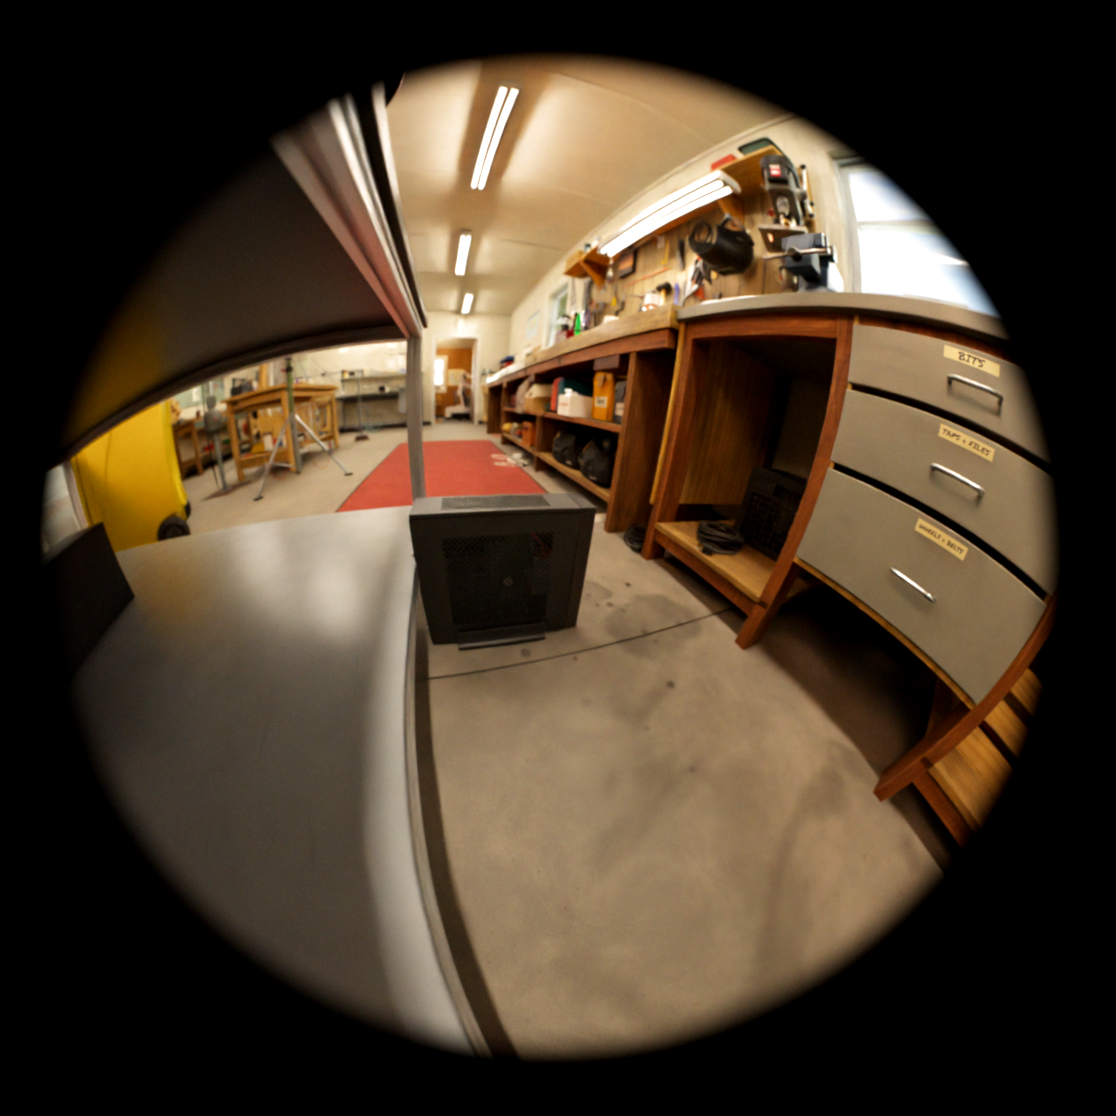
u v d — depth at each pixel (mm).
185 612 268
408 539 583
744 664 626
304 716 218
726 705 521
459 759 405
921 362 157
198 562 395
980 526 125
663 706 527
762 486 818
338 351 4274
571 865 267
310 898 72
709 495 1071
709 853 262
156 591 273
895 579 291
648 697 548
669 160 657
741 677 589
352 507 1309
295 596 377
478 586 576
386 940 66
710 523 910
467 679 556
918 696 407
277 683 239
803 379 803
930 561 223
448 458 2452
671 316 668
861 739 370
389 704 259
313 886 82
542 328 3512
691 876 234
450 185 1052
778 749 409
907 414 220
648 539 1044
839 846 188
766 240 450
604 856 279
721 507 1406
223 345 267
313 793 154
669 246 1155
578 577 640
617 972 112
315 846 114
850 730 401
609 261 1722
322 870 98
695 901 196
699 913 177
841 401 349
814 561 461
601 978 106
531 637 664
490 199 1323
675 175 778
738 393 867
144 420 388
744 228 609
